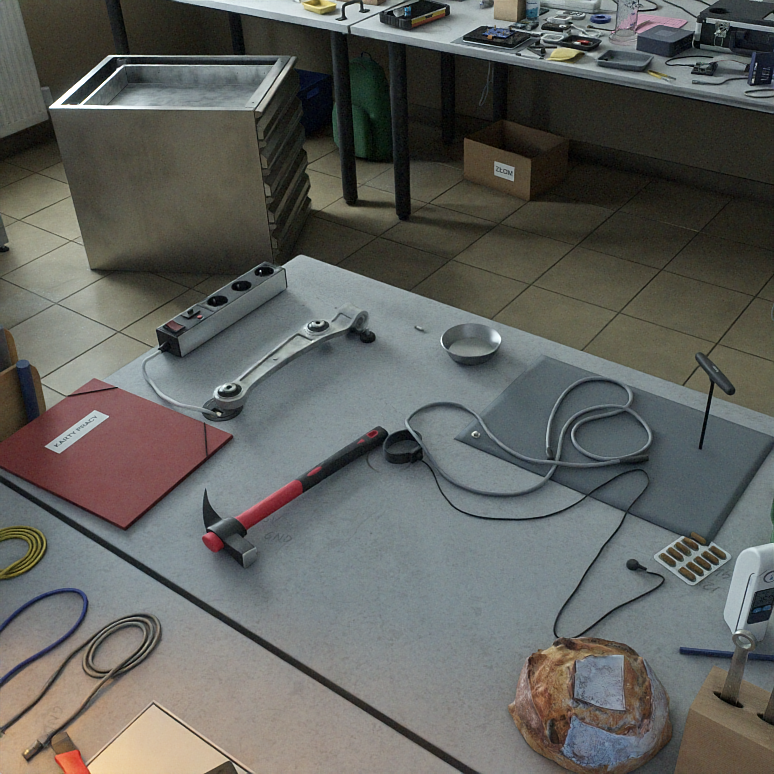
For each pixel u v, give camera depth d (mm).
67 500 1474
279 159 3418
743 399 2791
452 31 3254
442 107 4253
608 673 1100
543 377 1675
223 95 3476
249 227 3371
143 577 1348
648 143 3933
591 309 3208
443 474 1481
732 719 970
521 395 1637
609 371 1683
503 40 3088
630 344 3037
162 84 3598
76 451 1561
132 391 1699
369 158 4251
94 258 3543
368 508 1437
